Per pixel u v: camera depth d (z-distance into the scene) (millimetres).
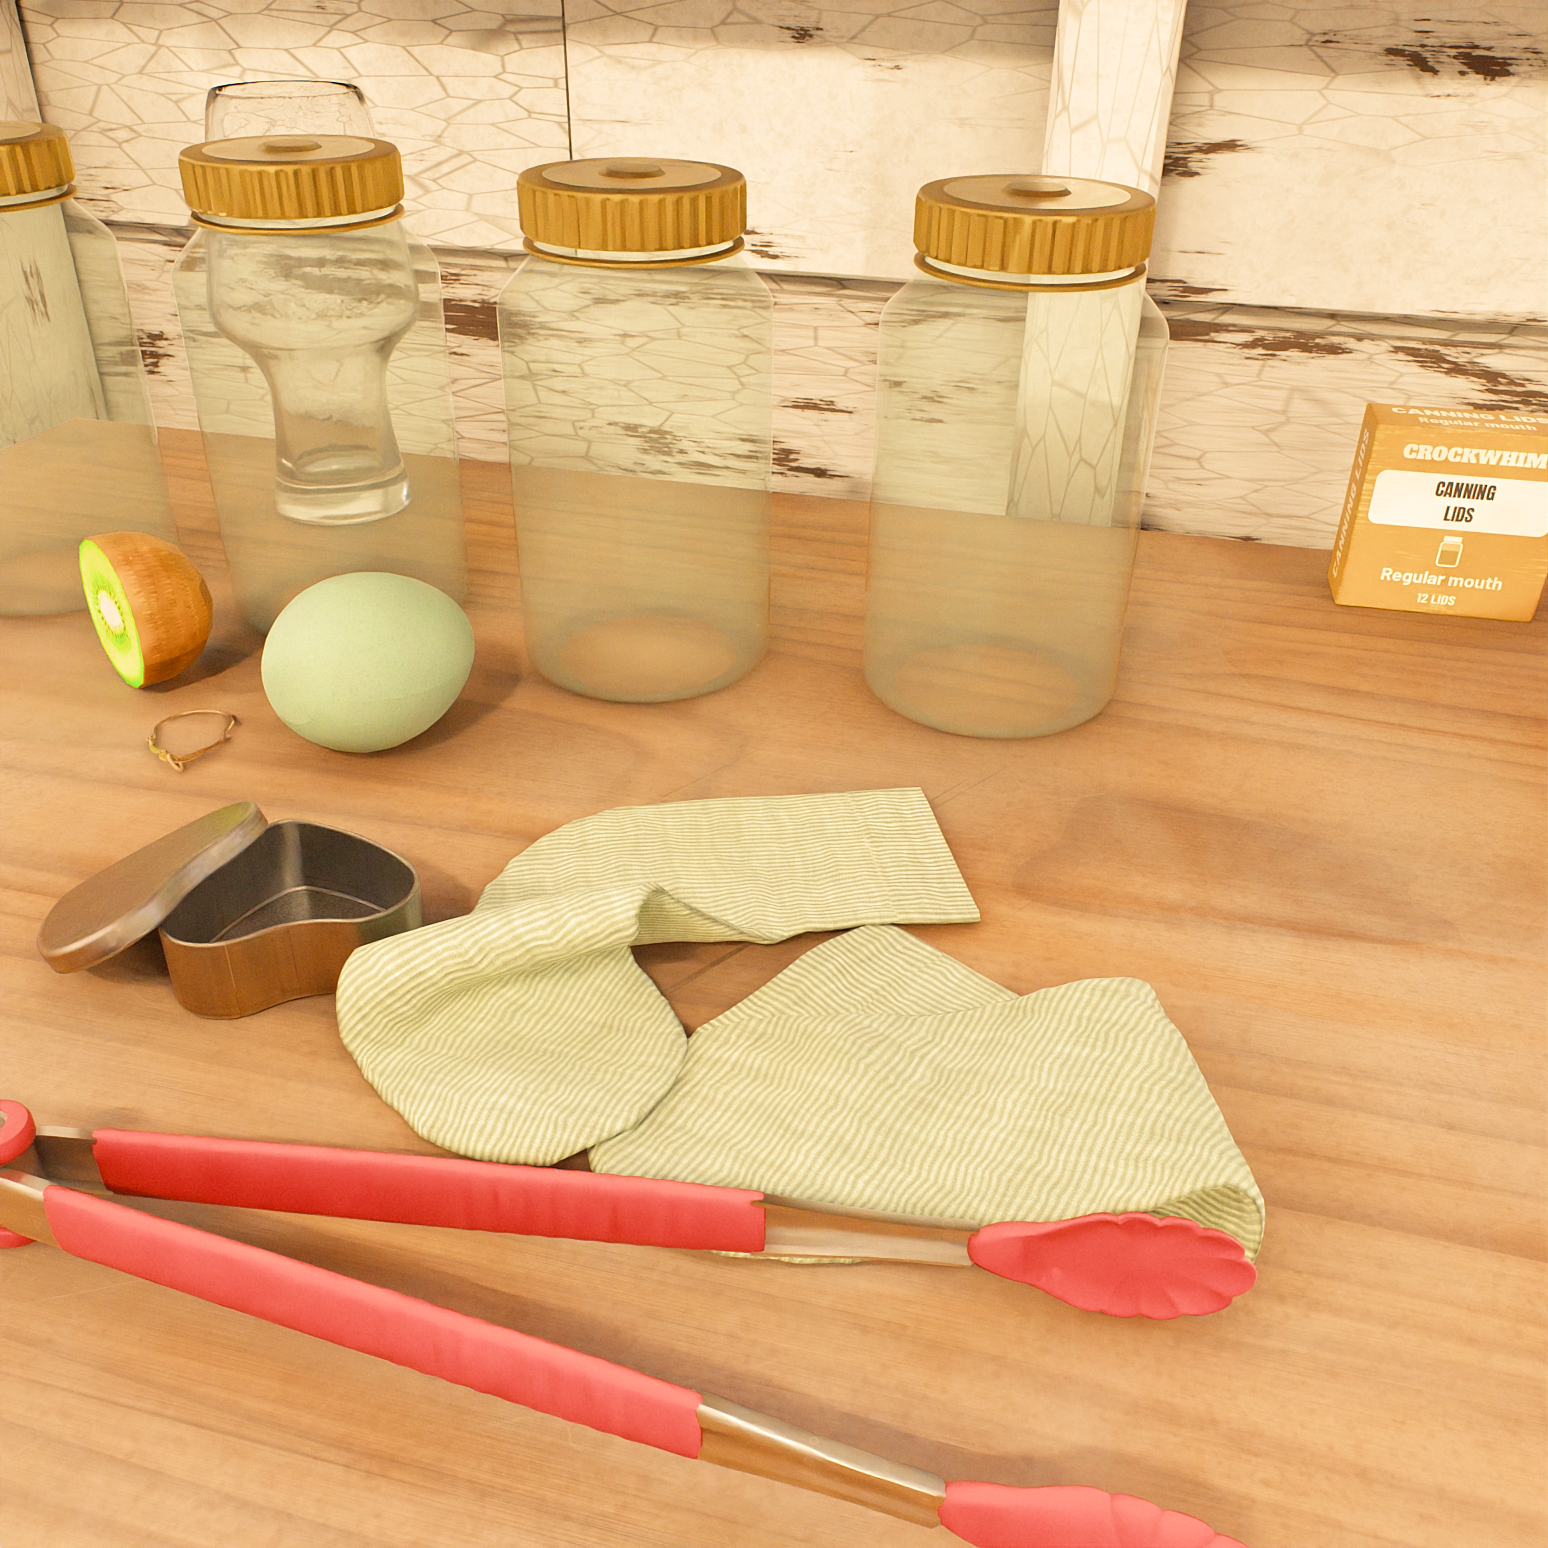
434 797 472
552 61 754
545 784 480
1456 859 450
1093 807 472
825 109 730
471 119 779
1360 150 682
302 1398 284
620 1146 335
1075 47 602
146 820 458
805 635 579
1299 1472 273
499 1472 271
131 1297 303
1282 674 556
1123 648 573
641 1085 347
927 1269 312
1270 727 520
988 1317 302
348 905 419
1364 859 449
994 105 710
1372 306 714
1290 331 732
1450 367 717
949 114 717
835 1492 256
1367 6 653
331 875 421
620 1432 268
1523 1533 264
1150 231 448
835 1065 350
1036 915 422
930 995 384
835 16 708
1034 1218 311
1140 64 600
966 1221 298
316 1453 274
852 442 814
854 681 546
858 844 443
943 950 407
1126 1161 318
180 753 493
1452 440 568
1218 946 411
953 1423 281
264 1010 381
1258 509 775
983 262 435
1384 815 471
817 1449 253
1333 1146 345
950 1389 287
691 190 449
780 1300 305
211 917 401
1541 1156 343
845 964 392
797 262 771
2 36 798
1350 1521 265
